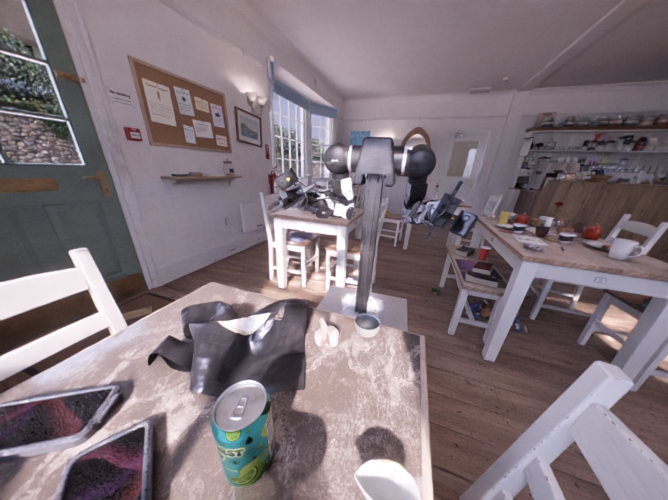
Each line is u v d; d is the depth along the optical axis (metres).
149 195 1.902
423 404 0.383
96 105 1.501
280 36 2.975
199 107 2.162
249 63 2.662
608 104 4.151
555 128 4.294
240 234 2.999
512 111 4.591
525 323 1.805
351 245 2.061
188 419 0.343
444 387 1.233
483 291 1.385
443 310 1.926
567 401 0.321
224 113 2.442
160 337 0.499
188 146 2.124
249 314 0.589
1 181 1.219
